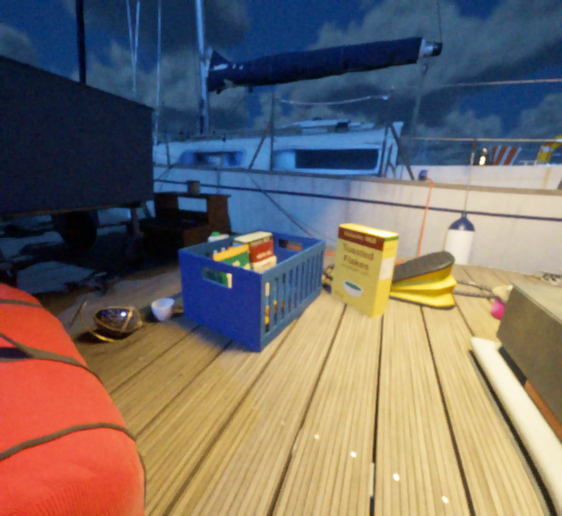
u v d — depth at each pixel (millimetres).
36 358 288
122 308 654
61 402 243
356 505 343
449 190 1585
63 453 202
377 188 1720
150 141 1014
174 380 533
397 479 374
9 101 633
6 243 1453
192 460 387
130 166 951
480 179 1819
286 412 470
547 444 391
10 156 650
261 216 2127
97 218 1887
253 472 375
